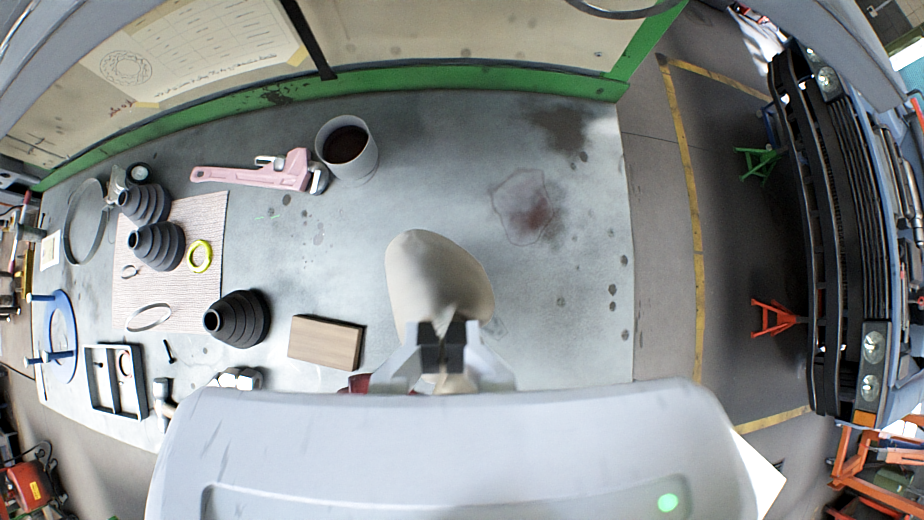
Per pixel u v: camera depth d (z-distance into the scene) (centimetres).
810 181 77.3
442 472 8.7
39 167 37.6
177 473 7.7
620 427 9.5
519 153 46.9
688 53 135.2
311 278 46.9
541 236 46.8
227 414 9.7
